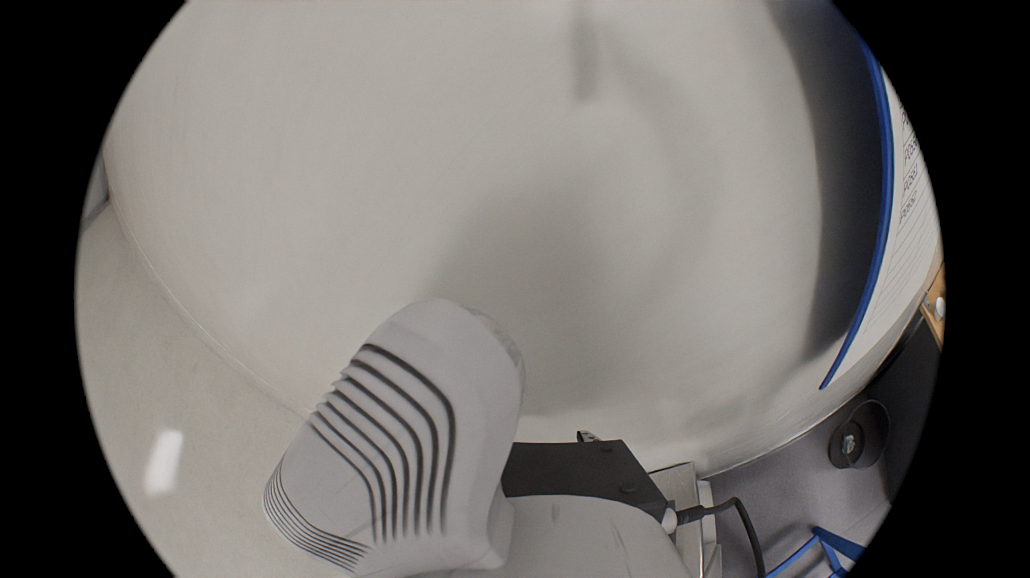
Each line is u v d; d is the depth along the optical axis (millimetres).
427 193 77
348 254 96
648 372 137
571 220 80
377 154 68
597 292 99
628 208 74
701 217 71
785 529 300
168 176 53
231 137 53
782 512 371
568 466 85
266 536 191
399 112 59
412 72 51
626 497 60
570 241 85
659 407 172
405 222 85
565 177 70
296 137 61
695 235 76
